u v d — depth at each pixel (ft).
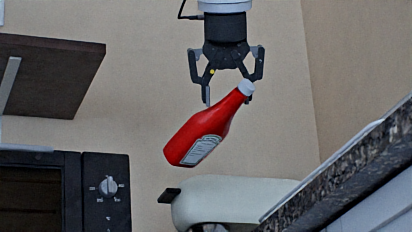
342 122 7.716
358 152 3.142
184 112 7.809
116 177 5.605
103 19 7.917
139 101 7.714
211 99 7.944
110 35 7.877
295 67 8.359
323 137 8.024
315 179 3.433
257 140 7.928
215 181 6.302
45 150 5.370
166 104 7.784
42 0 7.801
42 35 7.670
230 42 5.481
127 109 7.649
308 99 8.265
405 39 6.878
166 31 8.072
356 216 3.397
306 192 3.497
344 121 7.684
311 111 8.224
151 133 7.631
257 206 6.321
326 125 7.987
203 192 6.233
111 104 7.620
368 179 3.211
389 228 3.225
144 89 7.774
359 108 7.460
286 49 8.406
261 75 5.553
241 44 5.492
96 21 7.887
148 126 7.648
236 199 6.290
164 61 7.945
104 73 7.713
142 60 7.879
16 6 7.700
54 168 5.508
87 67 6.659
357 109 7.490
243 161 7.803
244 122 7.958
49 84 6.860
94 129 7.482
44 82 6.826
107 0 8.006
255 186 6.381
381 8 7.246
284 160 7.935
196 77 5.515
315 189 3.427
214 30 5.390
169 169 7.554
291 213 3.608
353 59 7.616
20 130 7.275
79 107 7.517
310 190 3.466
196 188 6.240
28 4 7.743
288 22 8.535
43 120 7.371
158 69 7.895
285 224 3.653
